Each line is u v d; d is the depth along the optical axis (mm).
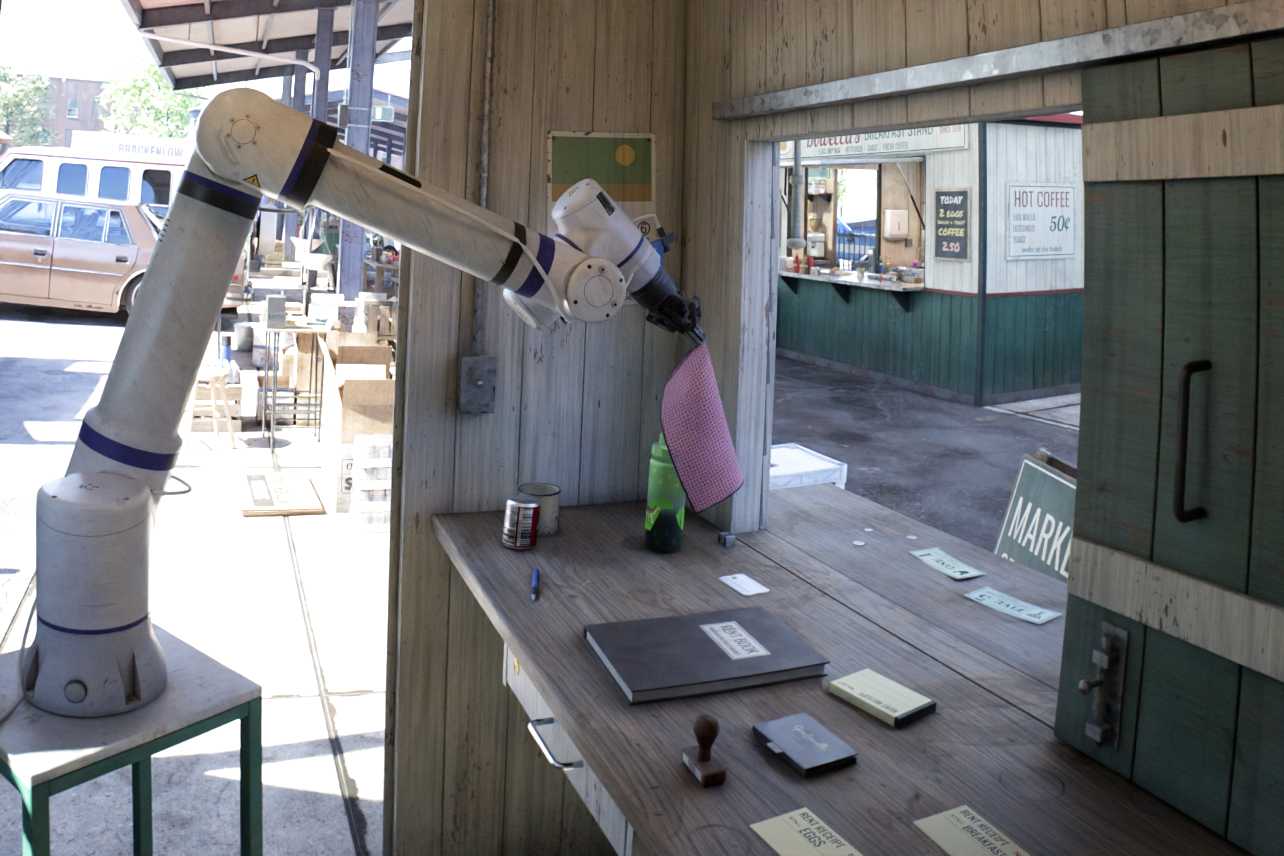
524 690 1338
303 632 3055
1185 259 918
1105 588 933
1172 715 828
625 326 2068
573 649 1278
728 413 1863
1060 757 926
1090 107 1071
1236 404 832
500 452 1944
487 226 1360
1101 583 939
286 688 2645
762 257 1894
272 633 3023
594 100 2115
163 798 2005
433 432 1907
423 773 1791
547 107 2078
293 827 1954
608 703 1118
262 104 1298
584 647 1285
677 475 1615
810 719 1040
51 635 1069
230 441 5530
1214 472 843
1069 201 7575
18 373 6754
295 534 4042
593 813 1051
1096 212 1046
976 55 1251
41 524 1102
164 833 1870
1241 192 861
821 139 9509
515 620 1374
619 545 1728
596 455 2008
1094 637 944
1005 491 4781
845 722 1051
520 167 2041
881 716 1052
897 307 8140
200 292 1358
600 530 1814
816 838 817
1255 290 832
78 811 1902
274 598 3322
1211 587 809
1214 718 783
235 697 1142
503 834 1820
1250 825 722
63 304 9312
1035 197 7448
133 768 1296
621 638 1269
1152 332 947
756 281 1882
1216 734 777
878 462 5515
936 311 7648
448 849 1779
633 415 2046
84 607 1074
